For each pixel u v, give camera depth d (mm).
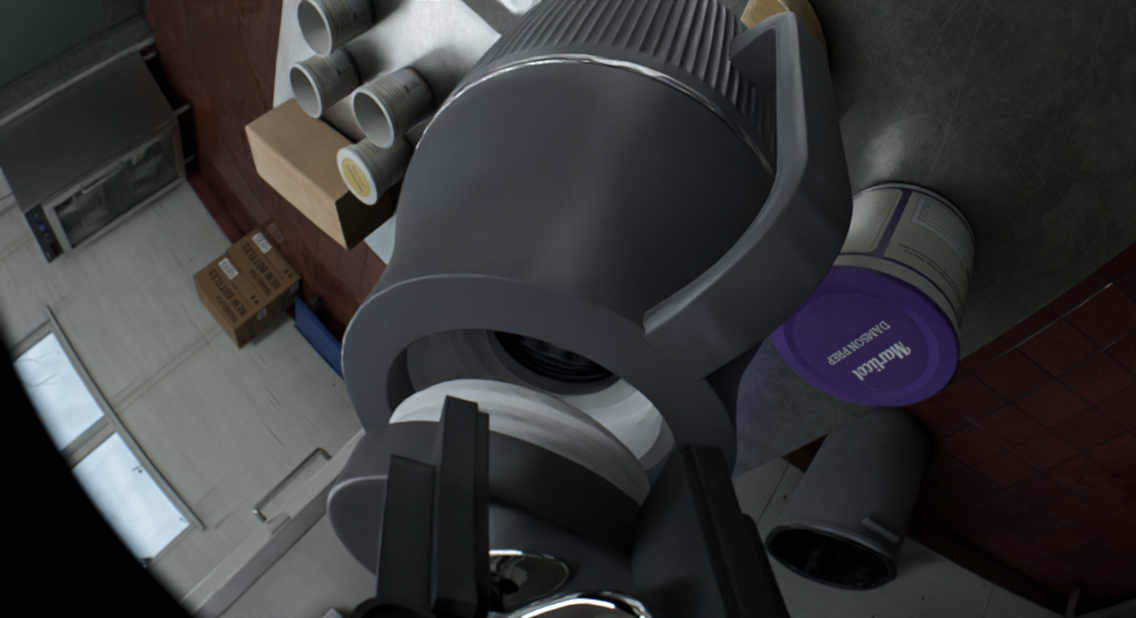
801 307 445
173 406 2540
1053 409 1610
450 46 658
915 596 1732
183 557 1957
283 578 969
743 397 685
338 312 3239
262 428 2826
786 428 681
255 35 2516
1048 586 1929
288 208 2999
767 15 474
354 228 761
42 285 2346
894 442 1697
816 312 439
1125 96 427
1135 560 1728
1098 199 459
